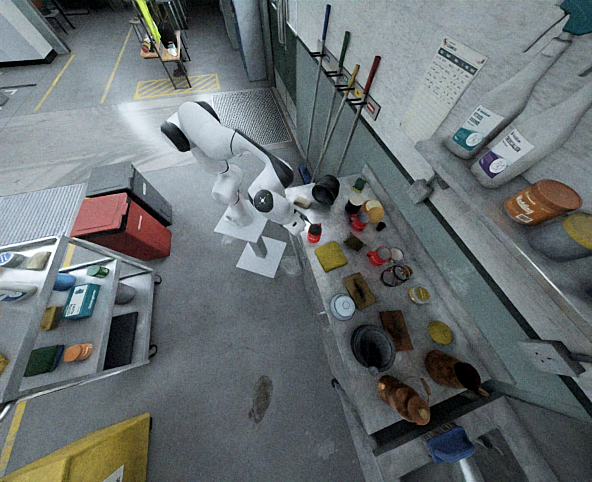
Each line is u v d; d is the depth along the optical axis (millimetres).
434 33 617
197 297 1682
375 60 855
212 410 1316
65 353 991
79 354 992
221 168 815
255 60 3386
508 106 405
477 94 547
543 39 410
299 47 1757
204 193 2269
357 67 1006
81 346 1013
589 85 307
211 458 1203
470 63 543
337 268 903
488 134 454
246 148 540
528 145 376
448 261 782
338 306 753
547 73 417
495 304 645
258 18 2949
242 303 1666
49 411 1294
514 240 399
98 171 1524
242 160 2568
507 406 667
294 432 1271
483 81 527
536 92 439
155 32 2872
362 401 665
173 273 1783
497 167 433
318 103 1657
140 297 1528
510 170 417
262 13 2814
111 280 1220
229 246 1934
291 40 2149
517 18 438
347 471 1190
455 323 796
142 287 1567
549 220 427
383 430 789
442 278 809
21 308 841
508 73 475
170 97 3317
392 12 744
